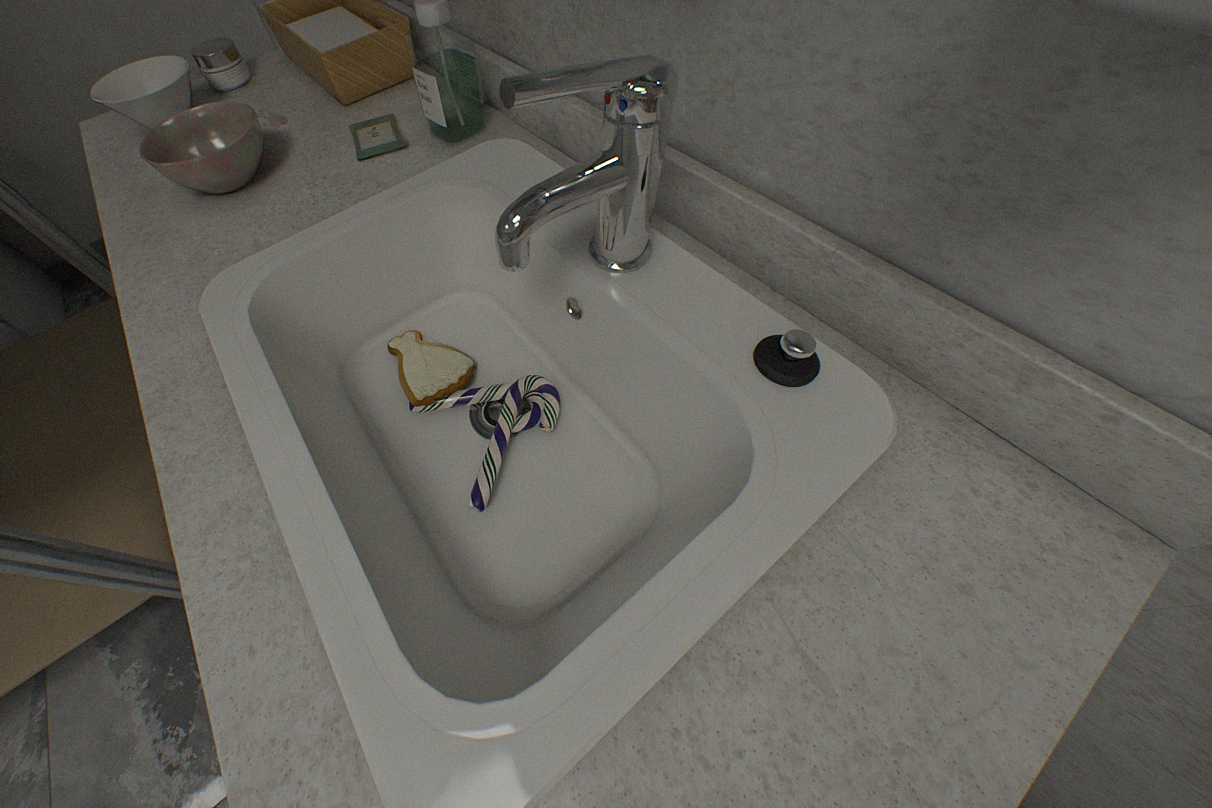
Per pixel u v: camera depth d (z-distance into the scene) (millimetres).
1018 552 245
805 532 260
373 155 530
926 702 214
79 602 894
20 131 1357
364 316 500
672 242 388
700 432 335
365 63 589
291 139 577
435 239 500
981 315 263
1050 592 233
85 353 1279
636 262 371
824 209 311
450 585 355
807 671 225
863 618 235
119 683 1007
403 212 465
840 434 279
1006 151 222
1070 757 389
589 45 406
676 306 348
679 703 223
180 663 1017
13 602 907
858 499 268
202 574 280
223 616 266
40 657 845
